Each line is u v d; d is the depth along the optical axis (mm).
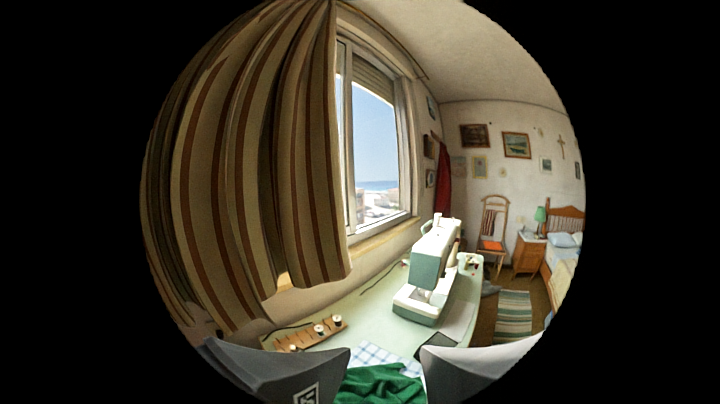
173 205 56
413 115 962
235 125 160
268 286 226
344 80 527
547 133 495
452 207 1859
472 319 280
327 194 281
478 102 1254
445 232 425
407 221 943
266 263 231
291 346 189
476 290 416
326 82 237
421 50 702
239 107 156
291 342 251
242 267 144
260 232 223
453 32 334
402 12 281
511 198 1204
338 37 422
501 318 542
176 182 60
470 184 1632
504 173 1239
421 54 760
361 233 666
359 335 325
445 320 325
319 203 284
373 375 156
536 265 656
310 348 253
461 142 1616
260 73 159
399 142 1058
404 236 916
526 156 924
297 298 388
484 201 1469
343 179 611
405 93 927
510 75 427
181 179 69
